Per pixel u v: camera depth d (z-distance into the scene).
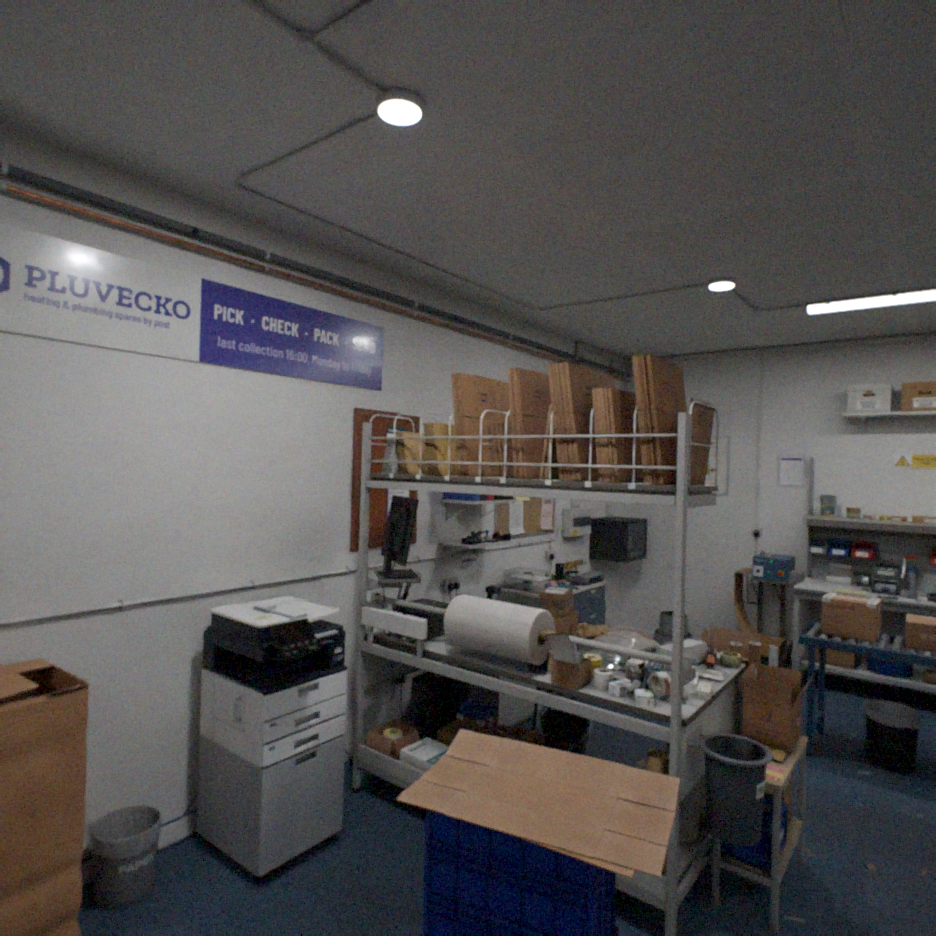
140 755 2.888
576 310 4.974
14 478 2.477
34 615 2.525
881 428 5.612
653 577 6.878
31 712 2.126
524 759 2.349
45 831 2.167
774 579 5.627
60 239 2.579
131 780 2.858
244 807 2.751
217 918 2.514
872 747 4.023
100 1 1.741
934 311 4.707
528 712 4.501
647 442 2.546
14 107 2.286
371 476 3.530
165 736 2.979
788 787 2.917
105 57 1.985
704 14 1.726
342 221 3.277
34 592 2.539
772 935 2.507
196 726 3.103
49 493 2.575
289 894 2.666
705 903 2.682
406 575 3.514
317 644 2.758
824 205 2.921
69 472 2.632
